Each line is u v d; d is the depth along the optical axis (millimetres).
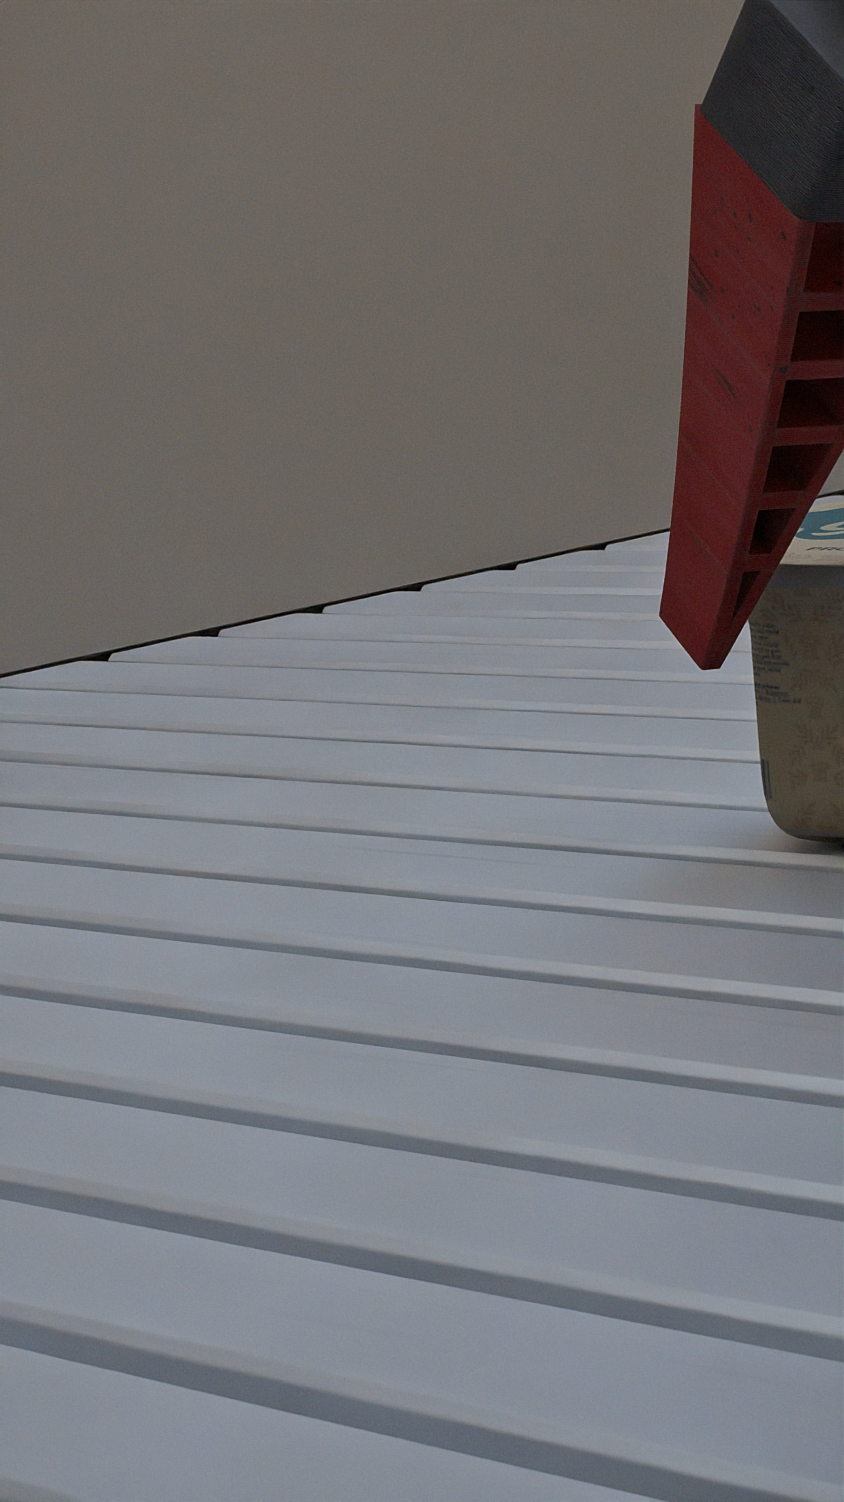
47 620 1003
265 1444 385
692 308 598
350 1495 368
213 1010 588
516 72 1115
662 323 1163
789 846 661
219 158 1037
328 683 918
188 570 1036
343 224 1070
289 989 591
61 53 998
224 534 1044
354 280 1074
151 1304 436
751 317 581
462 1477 370
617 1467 375
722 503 610
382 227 1081
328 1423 389
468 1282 443
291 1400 408
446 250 1098
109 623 1017
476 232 1107
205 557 1040
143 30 1017
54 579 1004
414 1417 395
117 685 956
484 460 1112
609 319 1147
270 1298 434
